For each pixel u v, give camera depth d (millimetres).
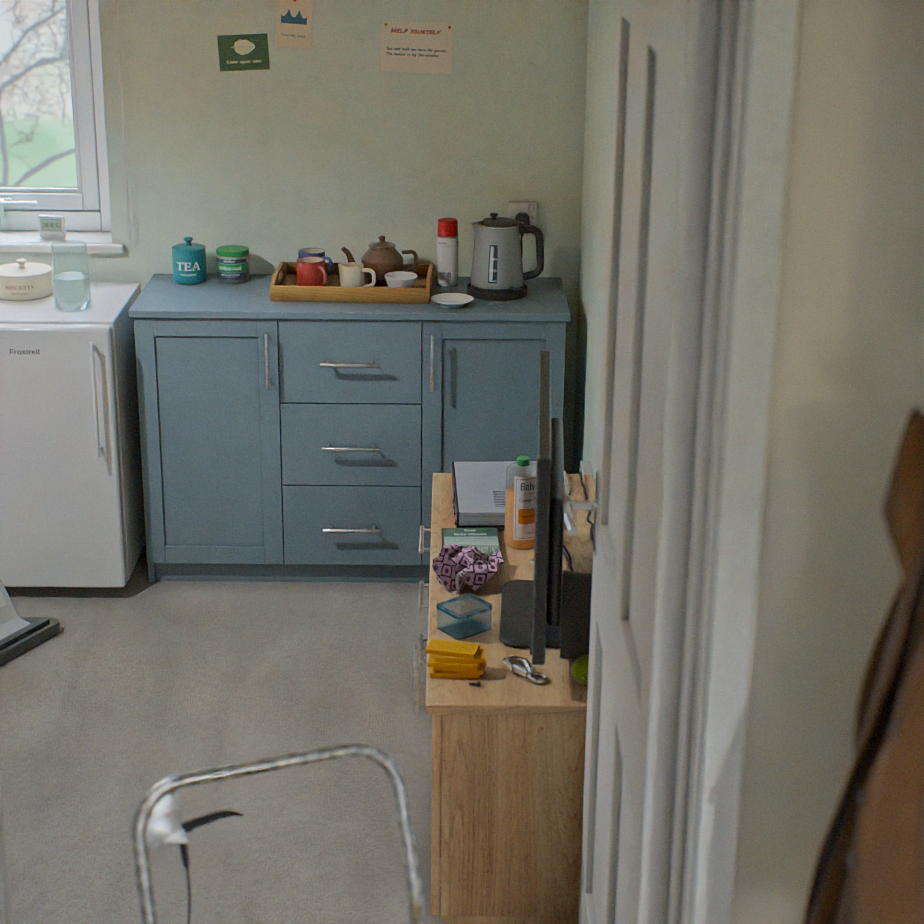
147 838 2458
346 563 5205
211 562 5203
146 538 5176
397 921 3624
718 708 2133
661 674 2270
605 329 2981
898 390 2008
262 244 5327
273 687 4610
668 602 2235
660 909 2393
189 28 5107
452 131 5211
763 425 2008
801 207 1935
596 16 4800
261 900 3691
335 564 5206
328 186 5267
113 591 5180
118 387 4971
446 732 3400
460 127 5207
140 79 5157
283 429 5060
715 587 2079
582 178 5254
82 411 4915
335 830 3952
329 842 3905
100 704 4510
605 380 2973
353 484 5119
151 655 4781
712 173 2042
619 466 2860
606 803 2893
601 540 3026
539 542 3303
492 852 3492
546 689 3433
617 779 2785
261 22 5101
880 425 2023
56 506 5013
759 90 1878
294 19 5097
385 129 5209
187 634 4908
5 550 5059
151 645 4840
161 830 2466
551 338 4968
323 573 5251
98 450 4908
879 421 2021
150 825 2462
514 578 3943
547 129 5210
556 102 5183
